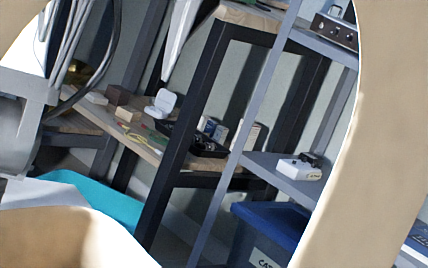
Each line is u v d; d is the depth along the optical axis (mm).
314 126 2796
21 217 244
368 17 96
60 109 806
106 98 2810
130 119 2716
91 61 3543
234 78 3033
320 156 2751
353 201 113
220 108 3066
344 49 2352
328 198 108
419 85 110
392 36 101
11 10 67
